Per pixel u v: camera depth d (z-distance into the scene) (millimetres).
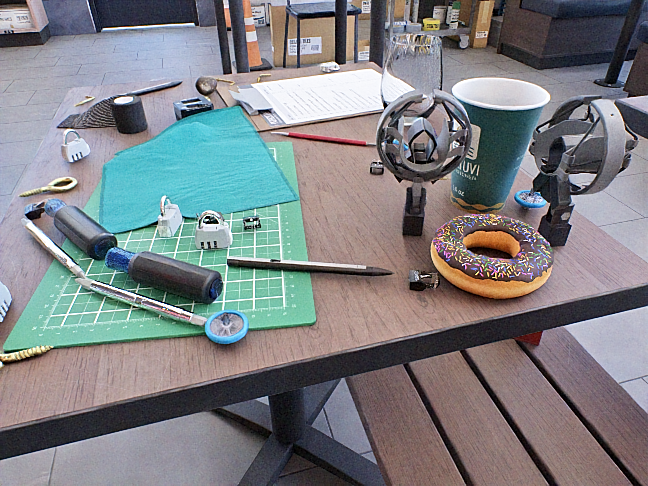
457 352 699
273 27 3426
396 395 639
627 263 437
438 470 554
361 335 367
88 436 329
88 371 341
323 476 1004
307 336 367
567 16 3176
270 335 368
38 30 4106
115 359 350
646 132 628
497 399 637
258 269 430
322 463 991
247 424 1074
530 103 480
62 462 1036
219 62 3703
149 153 611
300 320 376
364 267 417
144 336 364
